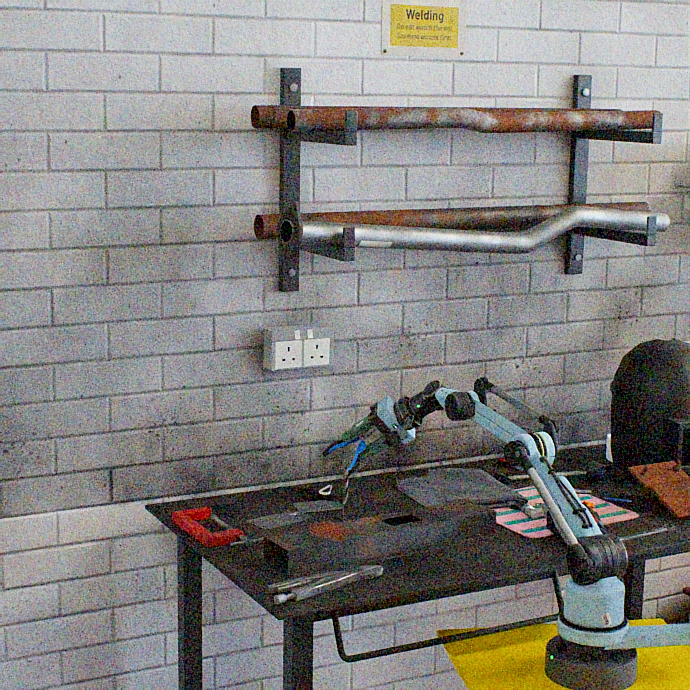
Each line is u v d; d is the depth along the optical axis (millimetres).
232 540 2526
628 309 3295
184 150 2695
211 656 2926
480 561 2462
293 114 2584
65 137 2580
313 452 2955
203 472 2840
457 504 2647
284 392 2896
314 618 2291
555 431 2480
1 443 2627
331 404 2955
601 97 3146
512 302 3131
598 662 2290
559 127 2909
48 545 2709
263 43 2733
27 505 2674
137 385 2737
